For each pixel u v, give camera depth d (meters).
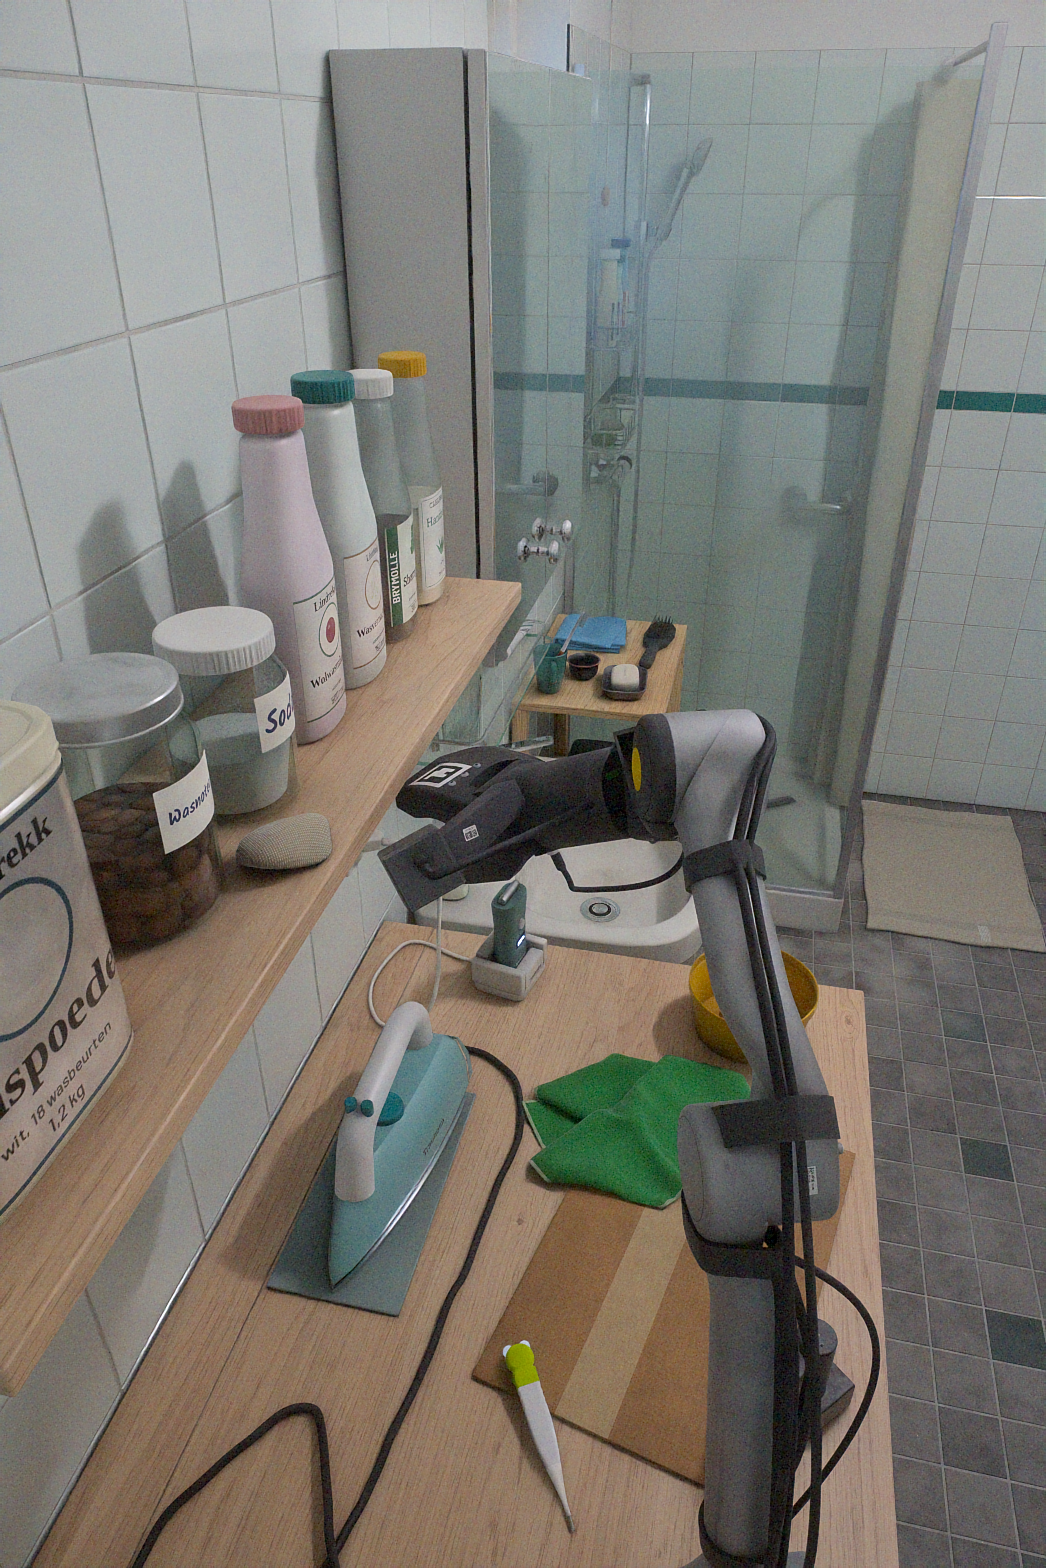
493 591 1.123
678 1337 0.948
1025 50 2.433
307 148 0.987
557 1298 0.980
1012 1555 1.597
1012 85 2.470
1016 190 2.569
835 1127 0.546
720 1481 0.625
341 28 1.028
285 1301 0.983
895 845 3.196
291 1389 0.914
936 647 3.174
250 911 0.657
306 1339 0.952
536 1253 1.020
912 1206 2.121
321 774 0.799
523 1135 1.147
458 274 1.070
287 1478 0.853
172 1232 0.971
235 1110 1.074
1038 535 2.952
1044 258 2.625
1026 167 2.542
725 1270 0.561
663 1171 1.090
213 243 0.848
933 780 3.392
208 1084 0.555
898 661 3.222
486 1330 0.959
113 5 0.696
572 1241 1.031
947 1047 2.492
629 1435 0.877
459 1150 1.130
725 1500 0.626
